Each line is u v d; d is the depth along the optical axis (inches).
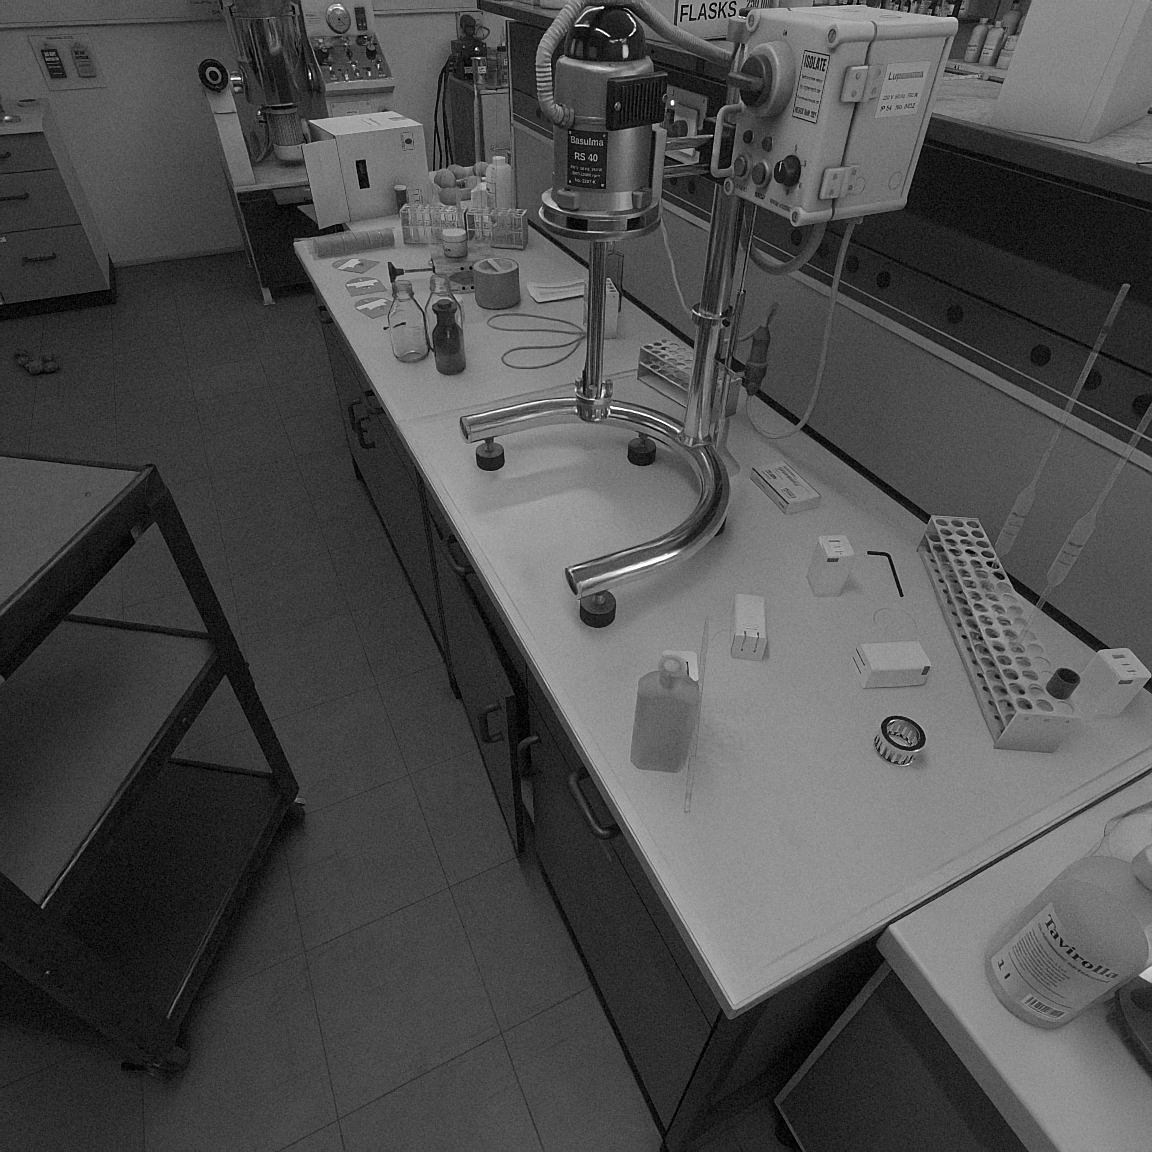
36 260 148.34
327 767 76.08
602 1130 53.77
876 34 29.42
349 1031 58.31
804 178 32.64
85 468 43.81
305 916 64.88
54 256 149.50
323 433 123.90
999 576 46.52
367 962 62.12
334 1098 55.03
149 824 63.02
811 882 31.72
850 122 31.48
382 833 70.74
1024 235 38.87
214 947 56.67
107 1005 45.03
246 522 105.93
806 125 31.68
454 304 62.51
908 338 47.34
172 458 117.86
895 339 48.53
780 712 38.41
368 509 108.51
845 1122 41.82
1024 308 39.99
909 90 31.71
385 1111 54.47
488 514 50.61
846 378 53.50
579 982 61.14
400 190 95.91
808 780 35.43
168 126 166.66
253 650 87.85
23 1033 57.96
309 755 77.12
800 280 54.60
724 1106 50.71
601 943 51.07
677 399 62.17
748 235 42.31
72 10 147.42
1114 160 31.32
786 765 36.04
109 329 152.94
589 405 43.71
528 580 45.71
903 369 48.65
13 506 40.98
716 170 36.13
